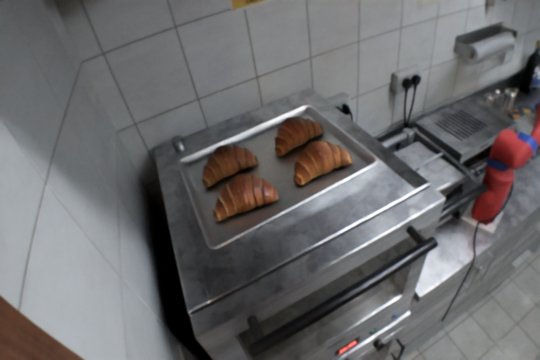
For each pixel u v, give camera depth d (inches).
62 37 23.65
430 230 25.75
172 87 33.46
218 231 24.59
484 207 39.20
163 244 36.10
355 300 33.19
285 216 24.79
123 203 25.99
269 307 20.78
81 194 17.61
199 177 29.92
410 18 42.19
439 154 41.81
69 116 19.92
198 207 26.33
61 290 11.75
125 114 32.72
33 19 17.83
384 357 46.87
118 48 28.83
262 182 25.52
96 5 25.84
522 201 42.63
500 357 58.21
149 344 19.15
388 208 24.01
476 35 49.92
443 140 43.62
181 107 35.19
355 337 33.07
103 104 31.06
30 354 7.86
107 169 24.86
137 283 21.73
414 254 21.51
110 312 15.54
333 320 32.09
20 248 10.01
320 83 41.86
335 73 42.02
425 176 40.03
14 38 14.26
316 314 19.65
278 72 38.17
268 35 34.95
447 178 39.14
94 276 15.35
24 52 15.26
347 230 23.11
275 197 25.37
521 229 46.94
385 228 22.58
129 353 15.71
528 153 31.98
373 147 29.23
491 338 61.36
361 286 20.48
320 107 35.93
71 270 13.21
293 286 20.62
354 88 44.99
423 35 45.02
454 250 39.26
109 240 19.51
